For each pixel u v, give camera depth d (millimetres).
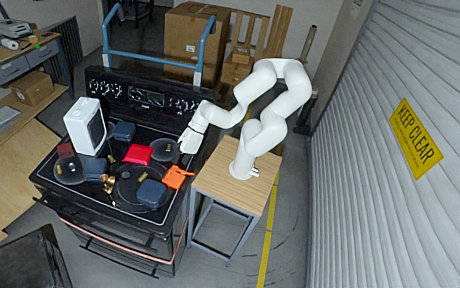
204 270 1624
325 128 2295
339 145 1846
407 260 798
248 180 1165
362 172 1363
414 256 765
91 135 1045
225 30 2887
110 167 1077
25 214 1650
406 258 804
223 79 3183
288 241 1872
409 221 849
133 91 1185
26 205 1574
